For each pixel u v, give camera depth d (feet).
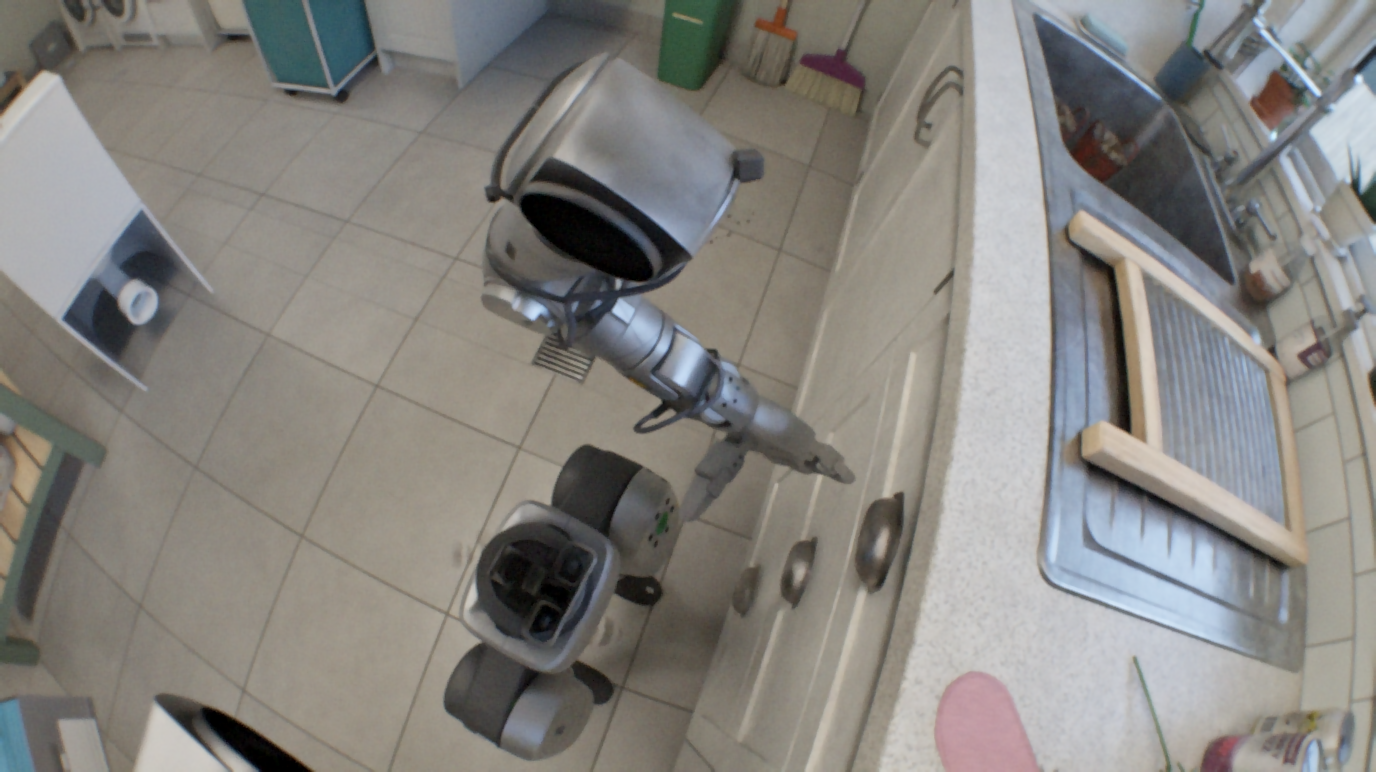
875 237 3.547
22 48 3.757
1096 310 1.632
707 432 4.451
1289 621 1.348
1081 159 2.807
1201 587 1.333
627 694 3.657
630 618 3.853
